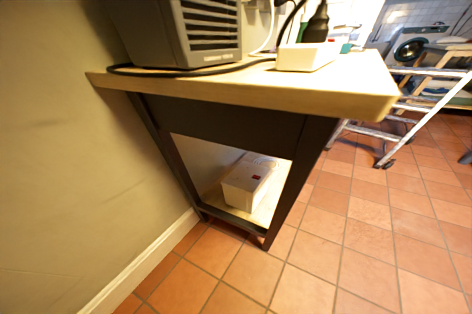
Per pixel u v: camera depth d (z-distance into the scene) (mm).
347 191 1080
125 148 414
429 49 2085
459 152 1412
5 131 248
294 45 202
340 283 673
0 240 292
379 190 1080
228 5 284
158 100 320
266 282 682
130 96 336
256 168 650
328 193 1070
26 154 276
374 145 1538
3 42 217
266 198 758
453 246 781
